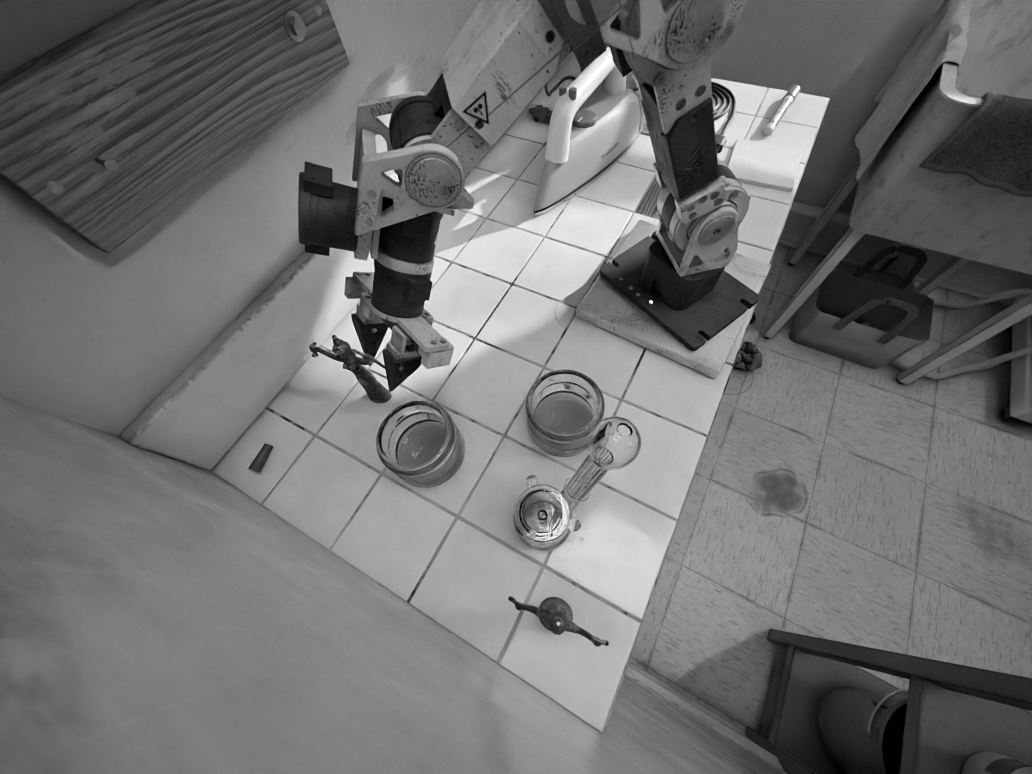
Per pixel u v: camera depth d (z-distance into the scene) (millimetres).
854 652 800
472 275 605
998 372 1416
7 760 84
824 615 1129
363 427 502
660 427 473
